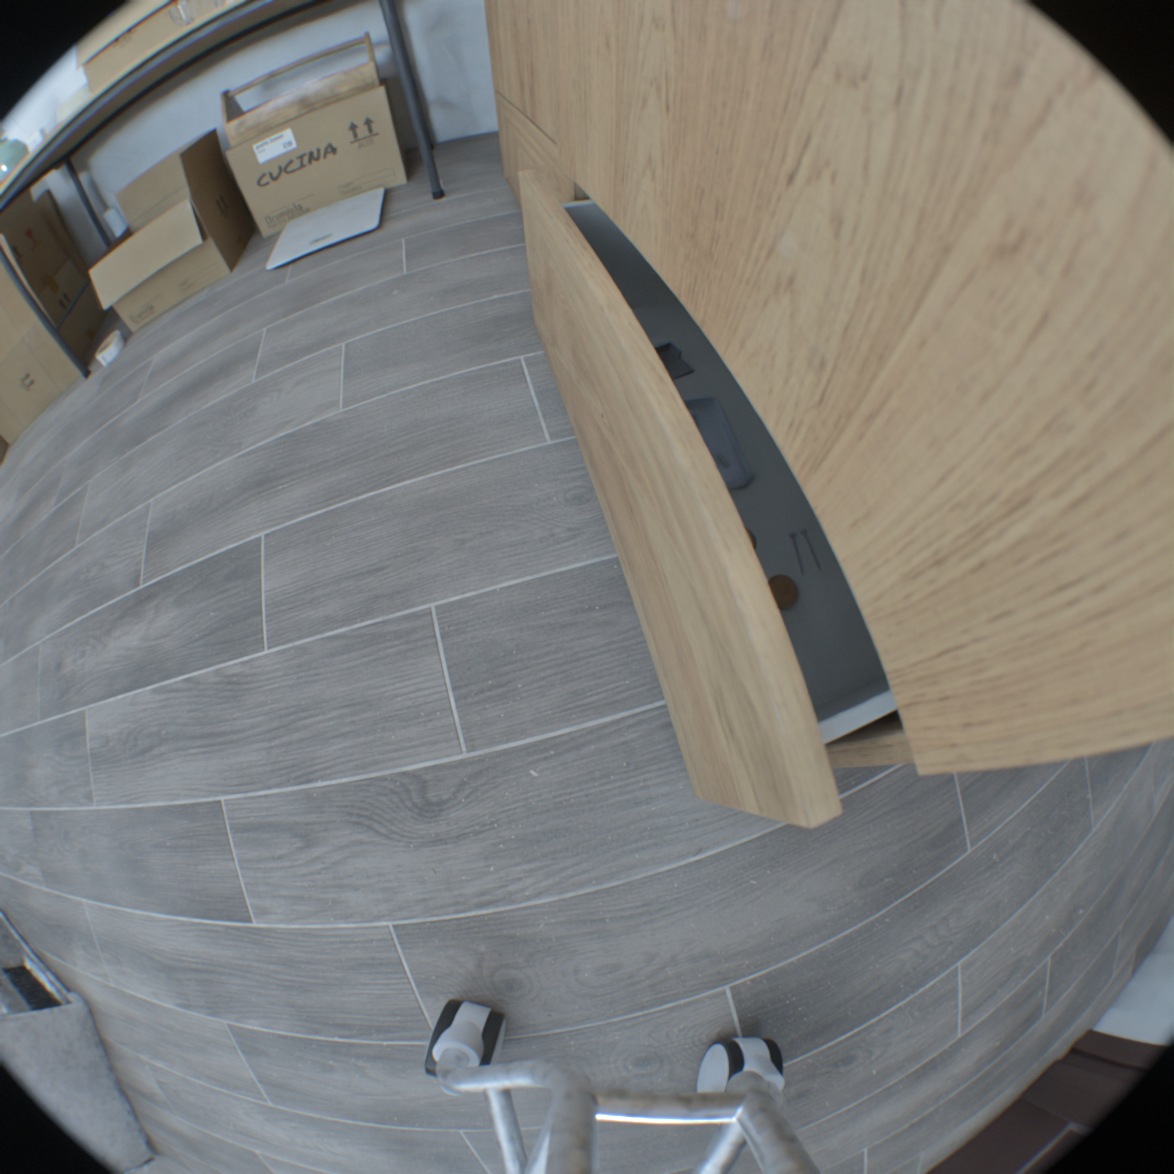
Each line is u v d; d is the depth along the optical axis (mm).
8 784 425
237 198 814
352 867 450
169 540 594
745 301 209
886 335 132
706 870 450
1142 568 58
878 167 90
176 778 474
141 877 415
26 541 623
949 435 122
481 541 576
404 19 569
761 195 153
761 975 400
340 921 426
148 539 597
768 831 462
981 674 132
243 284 837
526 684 521
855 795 467
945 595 146
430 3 533
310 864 449
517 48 343
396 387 665
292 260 833
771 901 433
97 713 497
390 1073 349
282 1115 285
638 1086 350
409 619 546
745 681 227
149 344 805
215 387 704
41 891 357
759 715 217
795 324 180
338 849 457
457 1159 288
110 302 676
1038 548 97
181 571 575
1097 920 323
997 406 97
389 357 690
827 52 66
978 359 97
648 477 300
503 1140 173
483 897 443
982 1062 271
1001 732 123
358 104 657
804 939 412
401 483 608
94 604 561
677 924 430
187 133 601
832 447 191
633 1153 299
